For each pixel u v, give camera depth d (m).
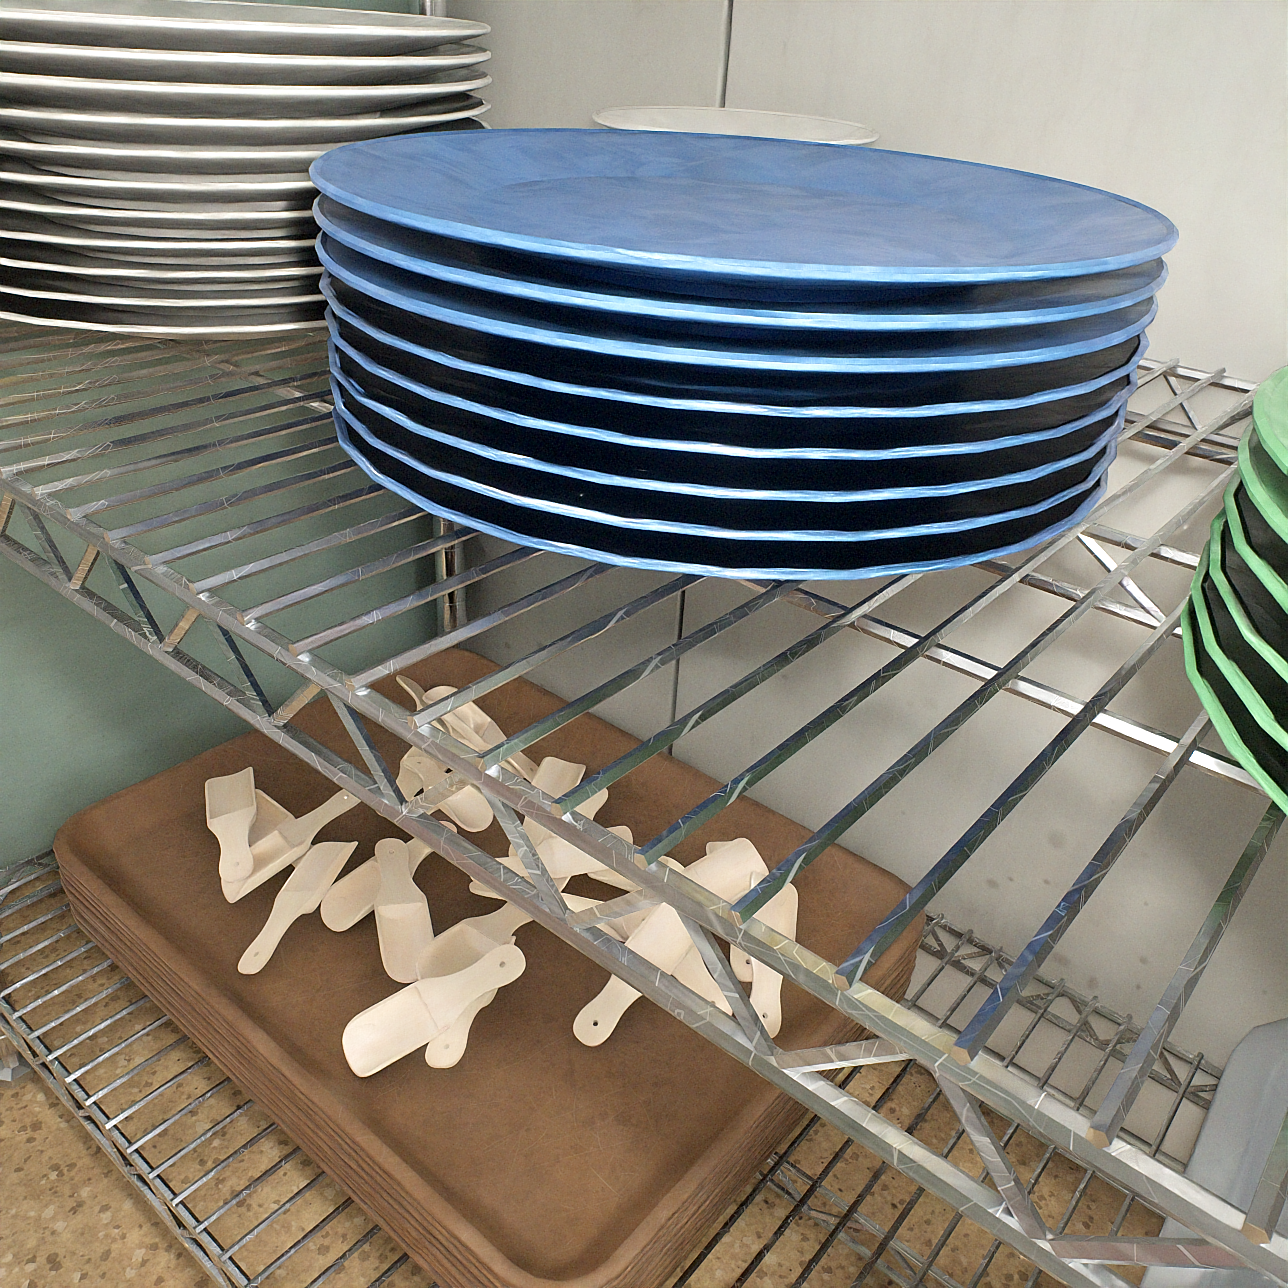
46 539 0.340
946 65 0.567
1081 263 0.249
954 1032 0.804
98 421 0.377
